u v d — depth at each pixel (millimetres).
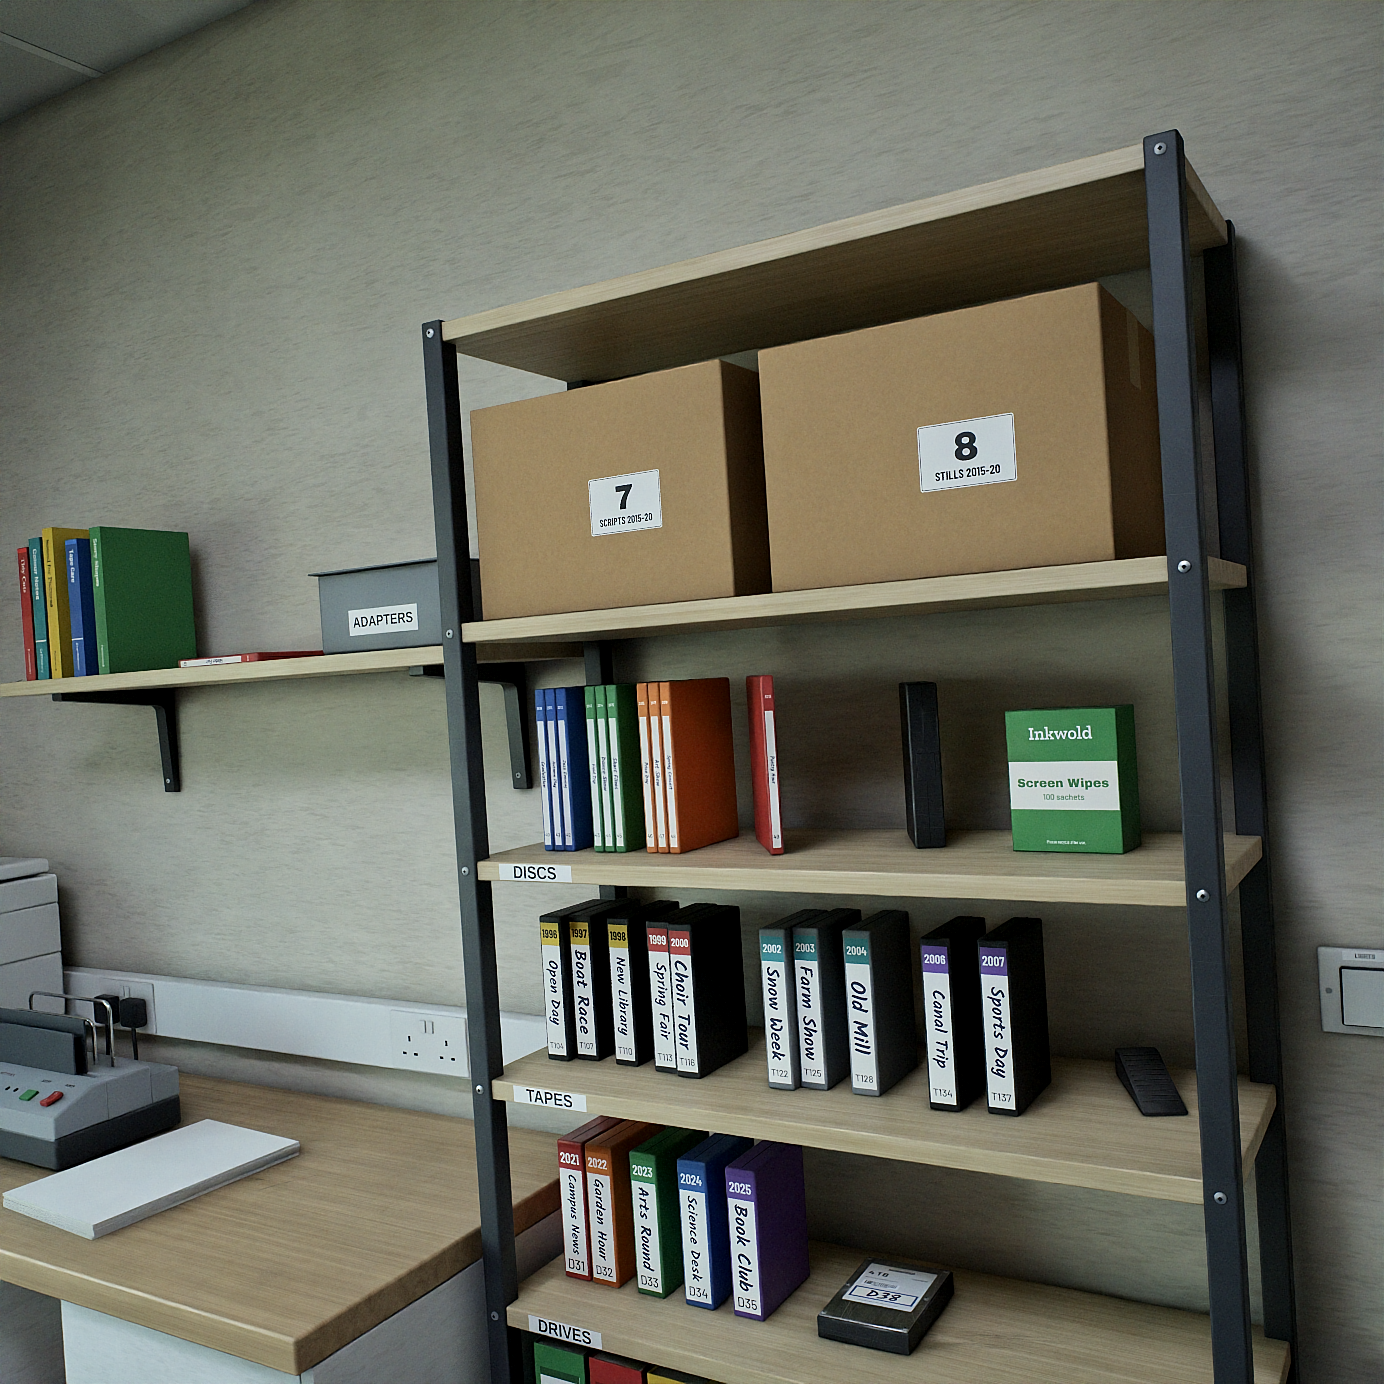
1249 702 1284
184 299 2136
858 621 1543
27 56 2142
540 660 1791
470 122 1811
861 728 1547
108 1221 1547
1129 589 1161
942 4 1456
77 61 2169
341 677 1990
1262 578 1312
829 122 1533
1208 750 1049
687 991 1420
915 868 1217
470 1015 1469
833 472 1229
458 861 1468
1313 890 1301
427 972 1926
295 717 2046
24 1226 1583
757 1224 1394
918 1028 1527
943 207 1146
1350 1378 1304
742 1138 1501
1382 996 1261
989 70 1432
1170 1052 1380
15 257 2370
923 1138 1203
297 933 2067
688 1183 1436
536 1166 1674
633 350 1545
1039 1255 1464
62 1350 1893
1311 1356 1322
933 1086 1276
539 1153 1719
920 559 1189
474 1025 1467
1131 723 1259
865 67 1506
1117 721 1222
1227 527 1287
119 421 2238
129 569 1999
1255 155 1298
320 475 1993
